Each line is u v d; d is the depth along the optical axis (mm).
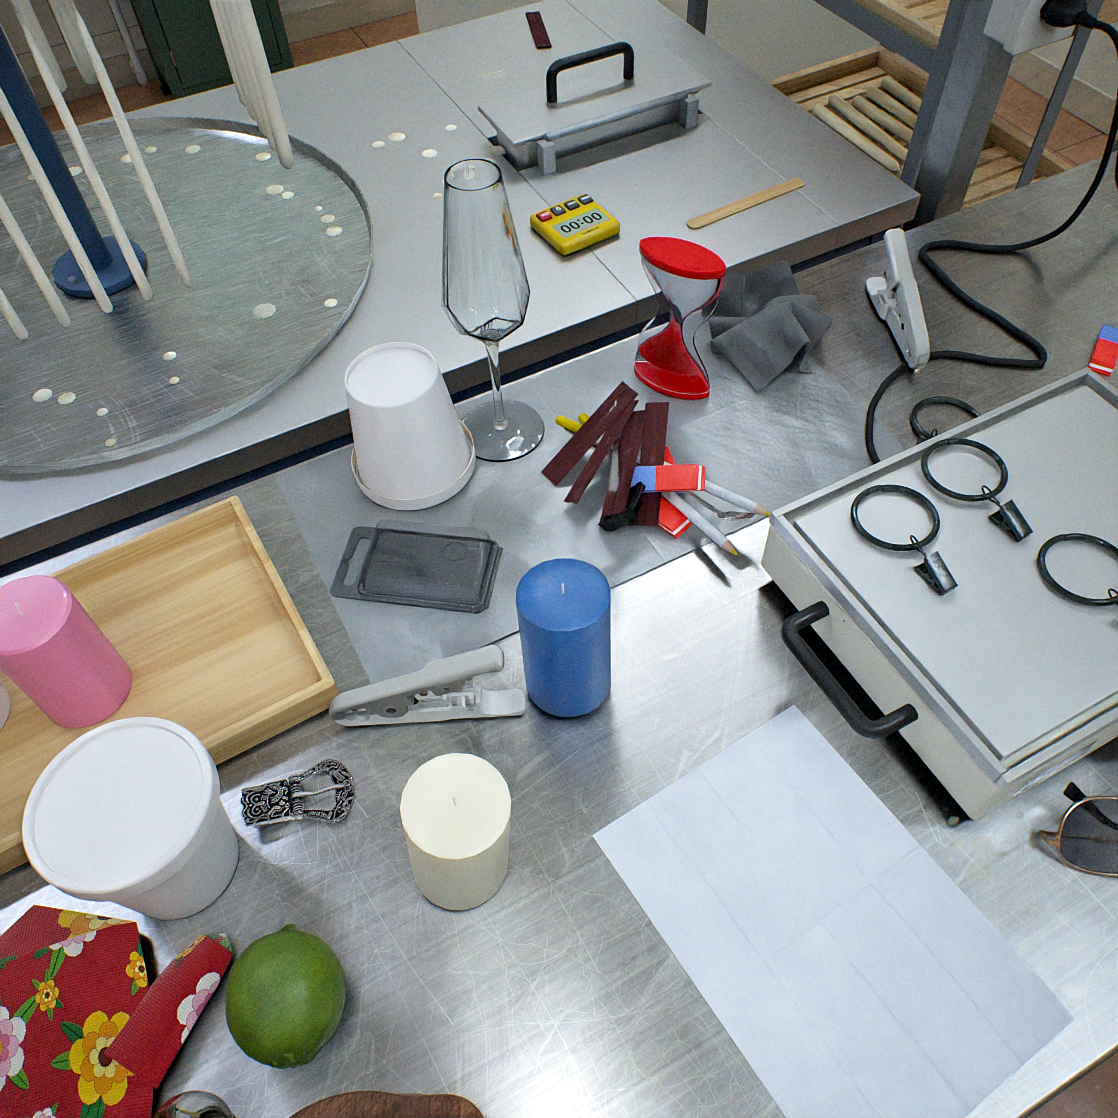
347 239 987
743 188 1028
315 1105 365
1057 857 589
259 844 608
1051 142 2509
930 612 615
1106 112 2498
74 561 749
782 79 1545
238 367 874
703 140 1087
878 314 894
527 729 651
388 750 645
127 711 659
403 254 974
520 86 1171
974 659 593
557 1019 542
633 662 680
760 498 766
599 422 778
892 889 580
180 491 820
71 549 825
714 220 992
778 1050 529
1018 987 545
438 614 708
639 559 733
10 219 700
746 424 816
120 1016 532
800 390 839
